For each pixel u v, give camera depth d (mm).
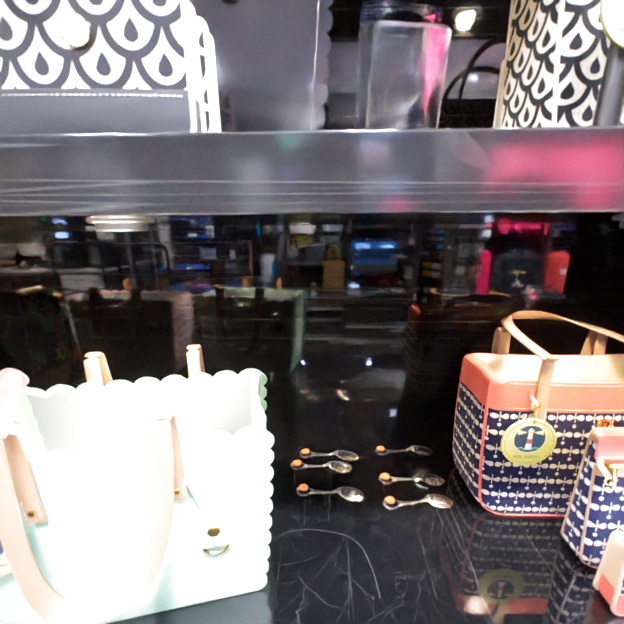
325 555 432
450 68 544
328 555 432
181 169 211
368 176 209
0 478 253
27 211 221
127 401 426
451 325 661
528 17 351
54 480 289
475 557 428
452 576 405
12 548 265
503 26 527
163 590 355
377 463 600
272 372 698
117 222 316
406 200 212
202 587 367
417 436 677
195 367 435
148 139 207
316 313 662
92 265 648
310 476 569
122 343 690
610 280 629
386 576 405
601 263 621
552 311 647
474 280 636
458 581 399
